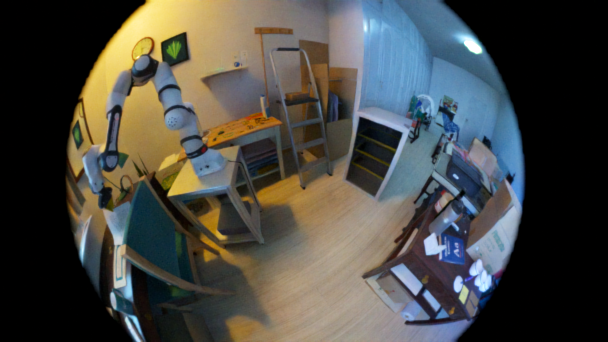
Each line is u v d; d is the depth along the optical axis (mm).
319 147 1826
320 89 1328
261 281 835
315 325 566
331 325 552
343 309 635
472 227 280
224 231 944
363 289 725
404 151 2102
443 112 2591
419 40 1188
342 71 1425
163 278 258
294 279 849
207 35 680
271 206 1381
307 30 1091
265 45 1054
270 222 1240
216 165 653
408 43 1162
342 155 1890
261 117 1331
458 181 517
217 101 1203
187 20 417
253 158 1418
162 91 325
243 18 716
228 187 594
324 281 821
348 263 905
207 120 1259
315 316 621
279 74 1363
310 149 2052
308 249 1030
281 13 820
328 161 1602
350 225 1163
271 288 796
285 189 1552
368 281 738
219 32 721
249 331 516
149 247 269
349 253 968
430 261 300
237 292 751
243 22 753
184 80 862
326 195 1455
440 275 236
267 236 1132
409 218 1114
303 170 1445
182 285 340
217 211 1339
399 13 644
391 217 1164
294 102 1177
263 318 611
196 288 428
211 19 561
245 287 789
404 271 523
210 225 1204
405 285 469
